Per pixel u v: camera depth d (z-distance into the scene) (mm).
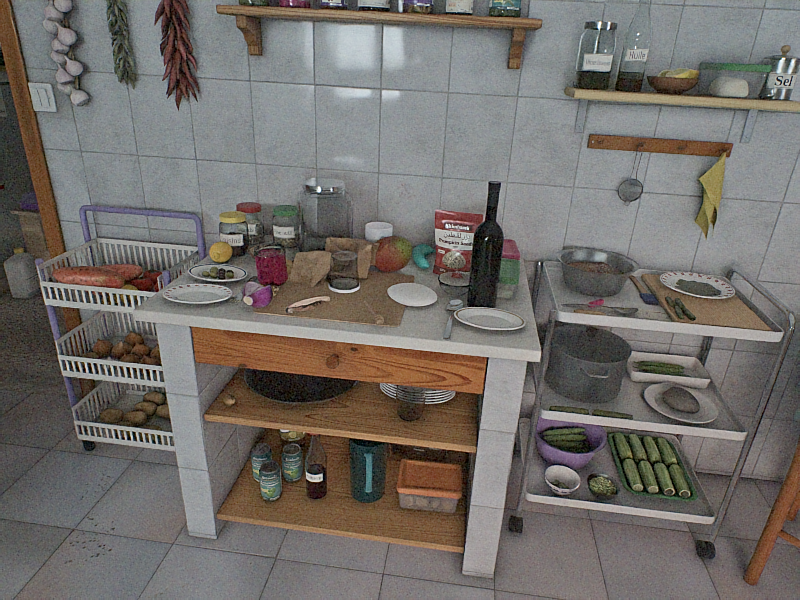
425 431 1472
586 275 1542
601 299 1529
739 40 1482
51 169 1887
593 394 1612
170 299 1338
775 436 1949
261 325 1285
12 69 1750
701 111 1563
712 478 2023
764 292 1486
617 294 1604
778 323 1783
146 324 2054
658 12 1479
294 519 1640
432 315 1362
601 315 1408
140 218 1919
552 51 1549
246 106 1718
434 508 1705
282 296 1416
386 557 1642
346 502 1711
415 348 1257
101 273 1702
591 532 1764
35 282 3147
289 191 1811
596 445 1844
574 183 1688
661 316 1476
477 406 1591
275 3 1589
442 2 1534
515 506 1851
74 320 2113
